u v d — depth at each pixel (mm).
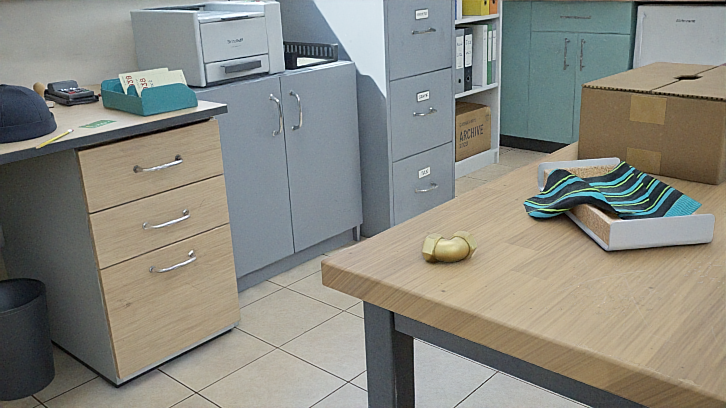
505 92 4092
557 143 4032
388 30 2615
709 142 895
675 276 661
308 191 2629
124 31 2484
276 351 2128
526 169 1009
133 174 1833
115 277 1850
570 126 3875
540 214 807
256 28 2343
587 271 680
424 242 711
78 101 2065
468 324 618
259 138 2401
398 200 2860
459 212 852
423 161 2939
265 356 2104
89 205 1757
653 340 555
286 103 2463
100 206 1779
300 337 2202
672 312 596
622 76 1047
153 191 1887
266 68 2404
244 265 2459
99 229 1789
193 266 2035
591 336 565
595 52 3665
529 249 736
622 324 581
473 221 821
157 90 1848
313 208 2666
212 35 2218
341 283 720
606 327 578
